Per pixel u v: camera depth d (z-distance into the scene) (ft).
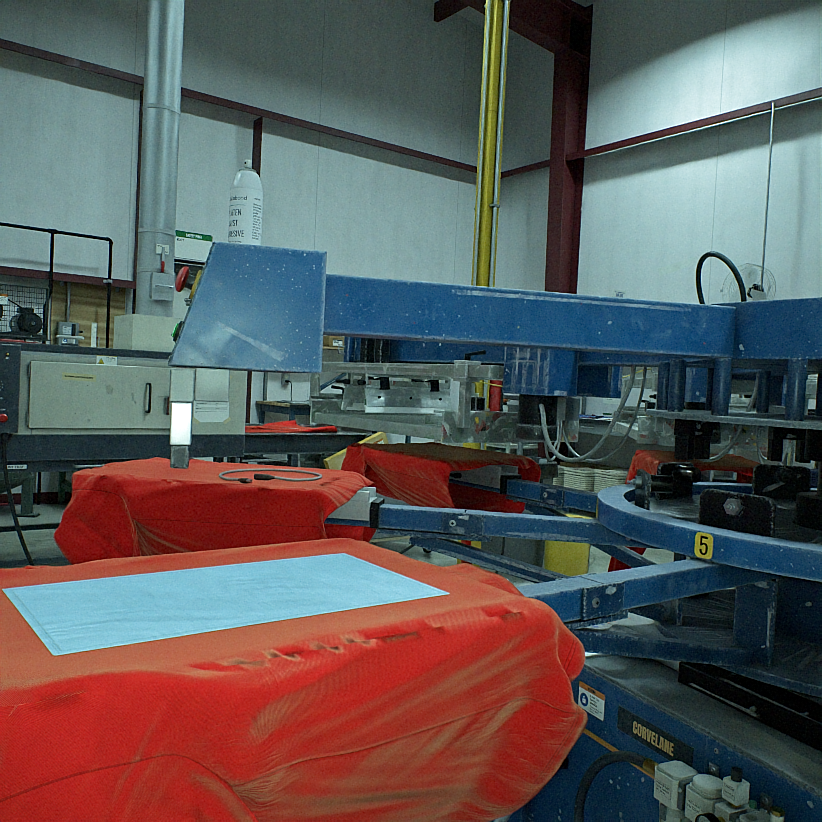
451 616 2.706
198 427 13.731
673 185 24.466
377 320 4.676
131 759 1.975
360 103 26.789
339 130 25.614
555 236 27.026
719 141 23.237
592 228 27.007
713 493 5.000
